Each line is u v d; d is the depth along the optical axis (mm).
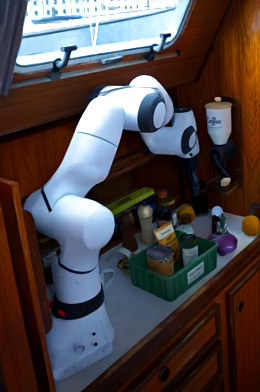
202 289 1214
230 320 1357
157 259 1250
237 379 1437
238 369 1437
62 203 992
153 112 1128
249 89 1589
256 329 1521
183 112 1567
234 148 1652
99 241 950
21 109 1085
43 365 833
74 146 1039
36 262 881
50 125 1284
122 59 1284
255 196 1669
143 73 1414
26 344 802
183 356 1166
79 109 1268
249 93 1593
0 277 751
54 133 1334
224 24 1593
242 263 1380
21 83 1020
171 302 1227
